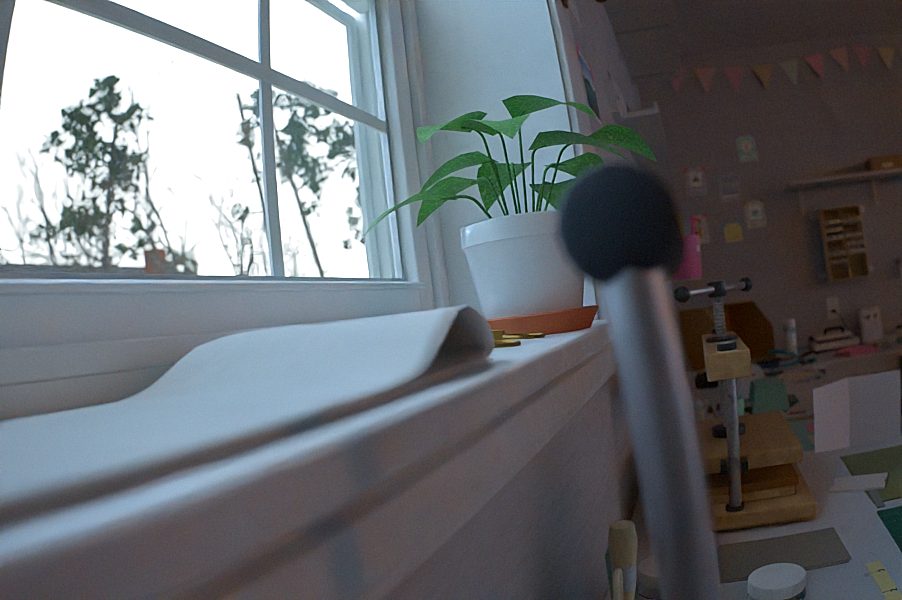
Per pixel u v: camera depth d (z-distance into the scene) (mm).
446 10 804
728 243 3199
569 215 147
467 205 795
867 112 2880
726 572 593
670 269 177
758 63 3107
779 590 446
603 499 654
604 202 144
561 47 756
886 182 2854
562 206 148
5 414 242
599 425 671
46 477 99
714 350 749
